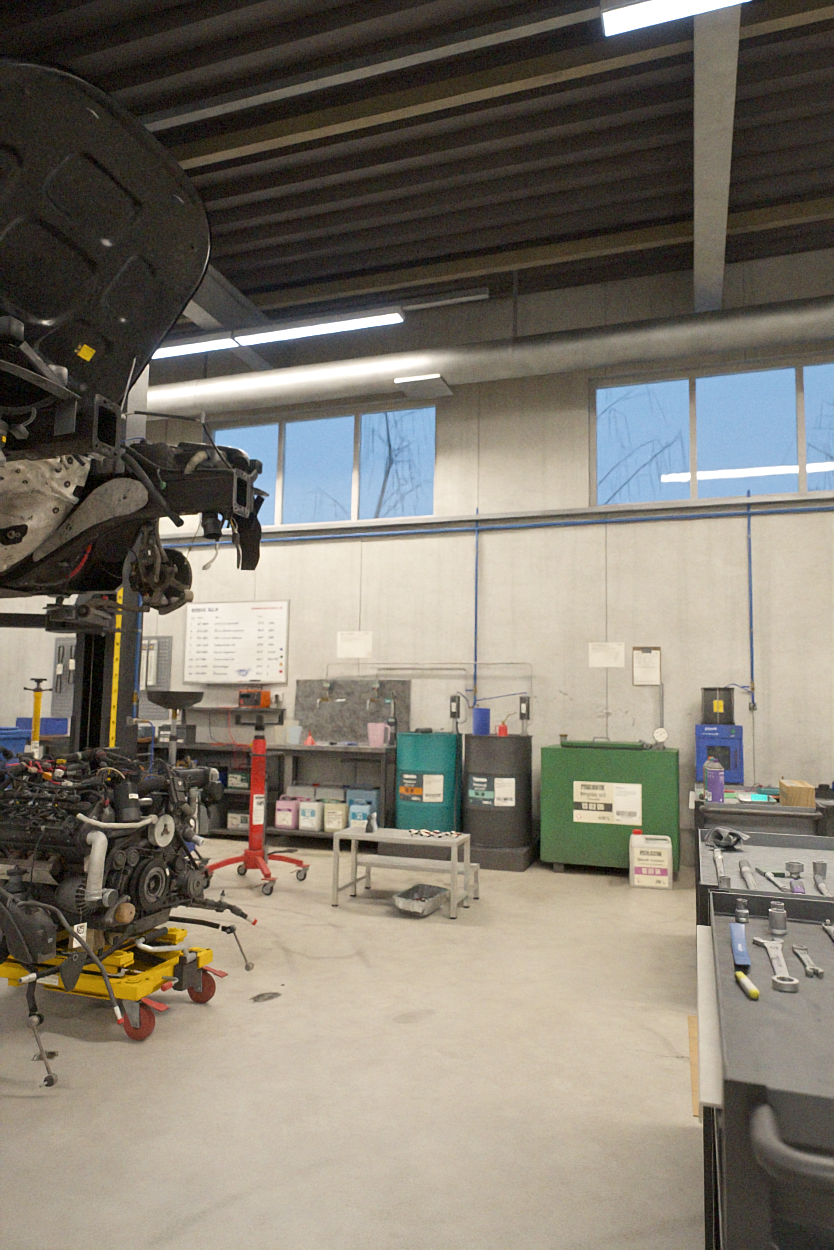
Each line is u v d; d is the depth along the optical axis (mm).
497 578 7263
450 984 3630
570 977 3754
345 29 4484
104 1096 2542
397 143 5512
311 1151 2249
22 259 3676
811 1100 726
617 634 6873
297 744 7100
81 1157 2199
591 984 3663
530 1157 2238
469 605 7324
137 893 3080
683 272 6985
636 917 4869
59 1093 2556
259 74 4922
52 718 8211
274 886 5531
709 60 3972
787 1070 864
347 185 5949
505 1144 2303
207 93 5051
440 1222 1949
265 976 3693
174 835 3419
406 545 7580
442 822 6587
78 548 4137
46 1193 2036
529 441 7288
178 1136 2315
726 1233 735
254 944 4183
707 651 6626
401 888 5538
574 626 6998
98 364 4339
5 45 4745
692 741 6597
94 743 5348
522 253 6588
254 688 7958
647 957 4080
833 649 6325
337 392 7109
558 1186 2104
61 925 3168
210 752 8050
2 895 2809
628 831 6006
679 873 6222
